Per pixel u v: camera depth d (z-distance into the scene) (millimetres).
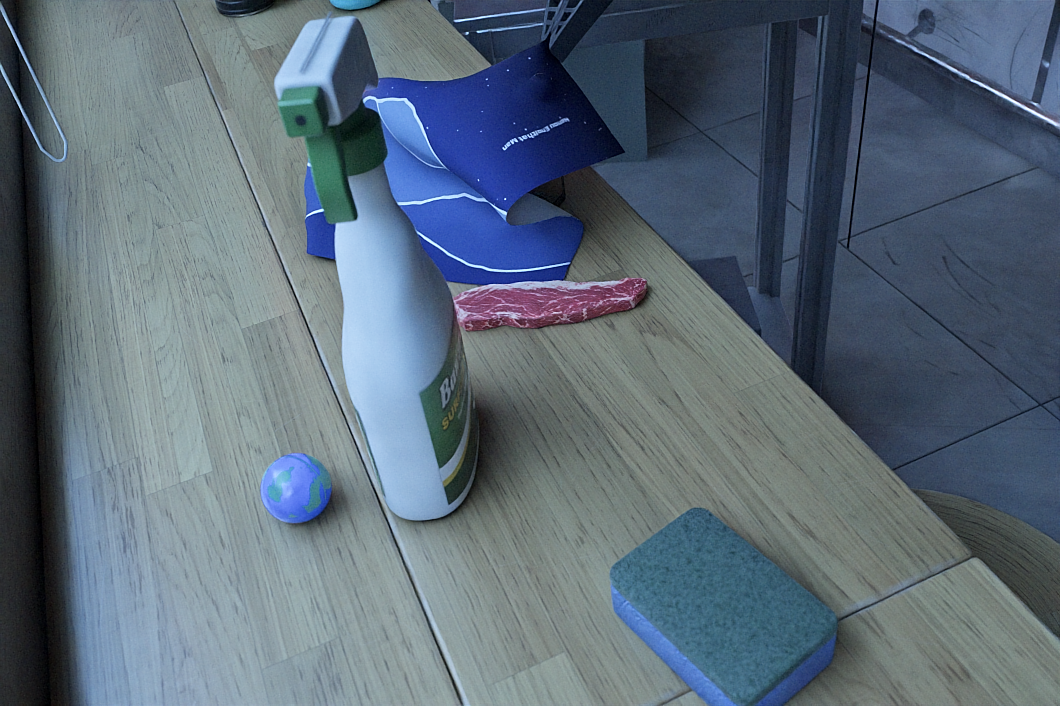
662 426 596
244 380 673
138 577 556
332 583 537
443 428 521
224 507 588
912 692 453
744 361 630
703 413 600
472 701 475
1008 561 789
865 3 2532
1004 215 2078
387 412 499
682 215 2213
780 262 1702
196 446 630
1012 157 2235
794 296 1960
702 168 2349
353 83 424
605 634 494
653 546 492
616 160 2408
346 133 441
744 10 1137
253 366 683
